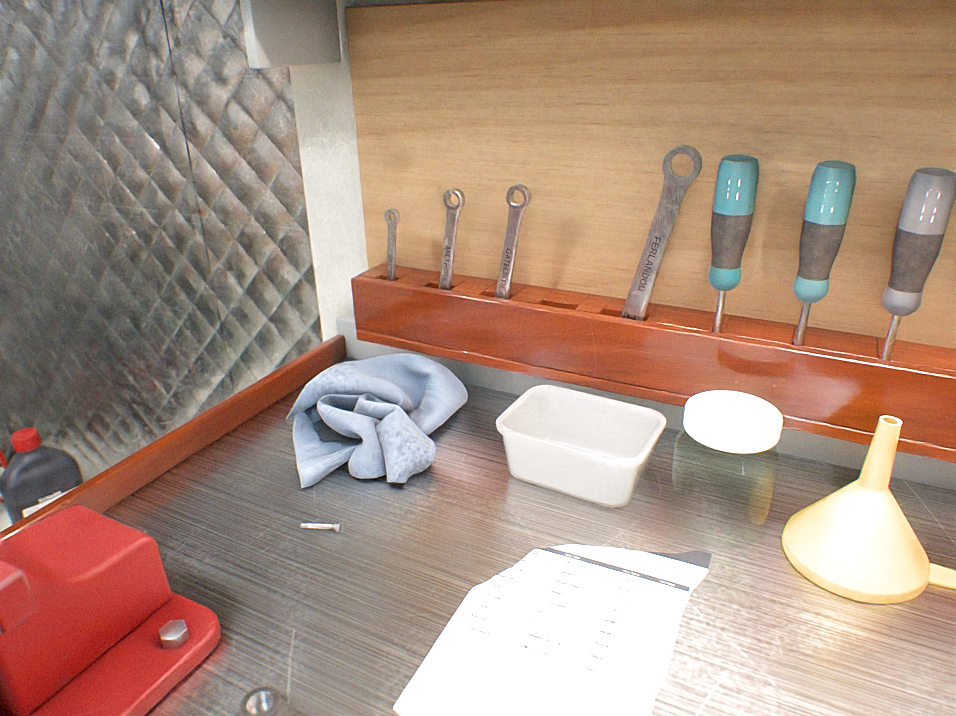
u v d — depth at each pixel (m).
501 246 0.679
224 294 0.928
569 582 0.481
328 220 0.784
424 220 0.708
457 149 0.659
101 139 0.920
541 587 0.478
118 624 0.415
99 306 1.077
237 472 0.612
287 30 0.605
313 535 0.533
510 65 0.603
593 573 0.489
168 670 0.402
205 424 0.645
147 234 0.953
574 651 0.427
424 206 0.702
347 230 0.777
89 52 0.866
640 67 0.555
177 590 0.480
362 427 0.599
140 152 0.895
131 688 0.390
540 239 0.657
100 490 0.555
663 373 0.590
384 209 0.726
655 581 0.480
